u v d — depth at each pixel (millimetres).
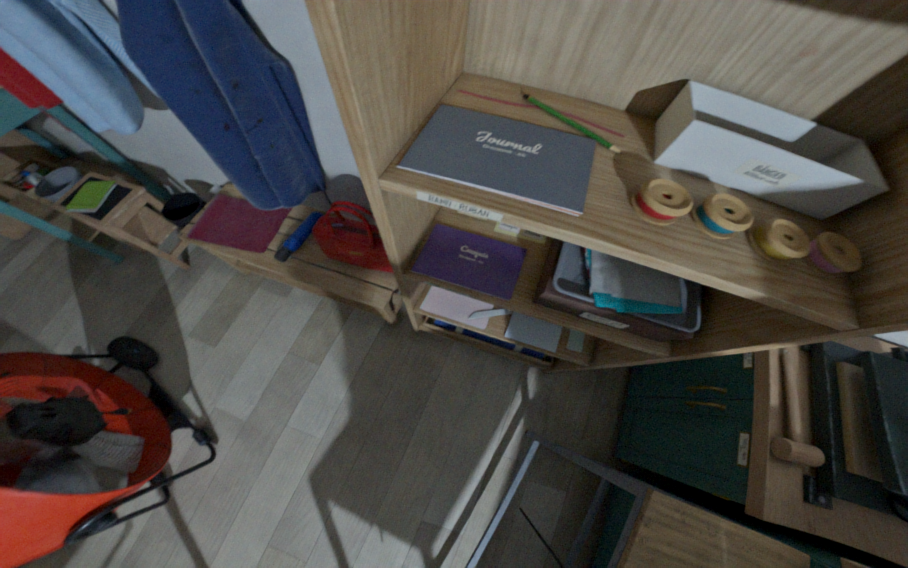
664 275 523
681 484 1092
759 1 245
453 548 985
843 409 545
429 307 945
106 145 1165
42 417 640
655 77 355
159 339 1275
